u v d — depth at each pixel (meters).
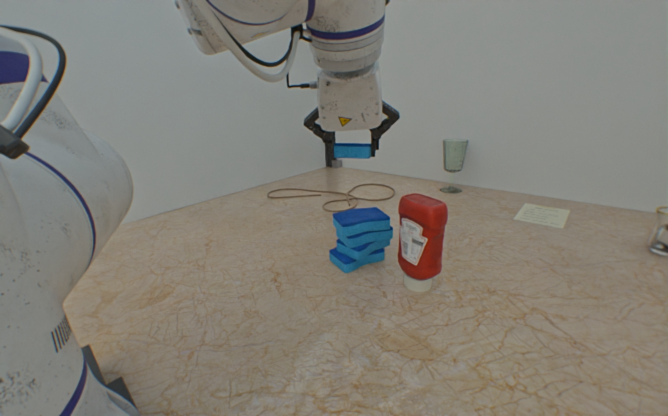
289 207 0.988
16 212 0.174
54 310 0.191
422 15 1.040
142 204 0.957
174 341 0.456
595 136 0.823
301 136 1.369
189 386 0.382
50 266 0.194
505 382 0.362
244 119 1.149
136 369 0.412
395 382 0.371
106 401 0.235
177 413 0.350
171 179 1.004
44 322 0.178
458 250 0.663
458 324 0.456
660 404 0.328
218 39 0.296
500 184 1.022
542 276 0.556
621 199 0.823
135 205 0.944
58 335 0.189
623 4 0.722
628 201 0.814
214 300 0.546
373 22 0.352
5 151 0.168
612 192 0.831
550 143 0.896
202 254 0.715
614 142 0.800
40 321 0.175
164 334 0.472
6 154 0.169
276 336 0.454
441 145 1.124
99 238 0.283
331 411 0.341
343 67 0.387
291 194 1.120
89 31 0.783
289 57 0.316
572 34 0.797
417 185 1.135
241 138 1.157
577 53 0.801
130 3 0.831
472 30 0.951
